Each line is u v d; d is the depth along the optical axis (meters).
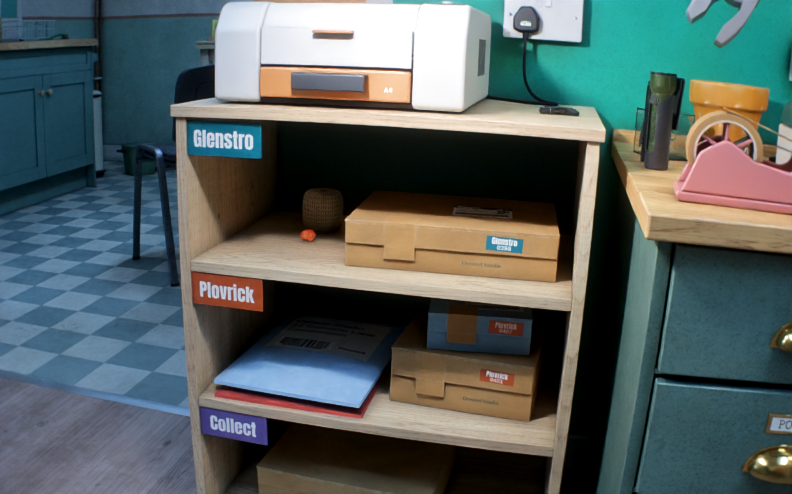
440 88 1.054
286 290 1.583
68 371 1.990
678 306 0.810
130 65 5.173
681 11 1.296
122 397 1.864
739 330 0.802
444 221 1.168
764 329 0.795
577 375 1.520
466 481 1.452
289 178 1.517
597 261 1.451
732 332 0.804
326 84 1.056
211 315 1.271
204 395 1.246
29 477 1.473
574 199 1.407
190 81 2.522
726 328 0.804
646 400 0.865
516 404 1.200
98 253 3.098
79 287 2.670
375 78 1.066
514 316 1.204
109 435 1.680
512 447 1.140
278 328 1.468
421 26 1.043
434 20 1.043
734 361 0.812
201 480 1.284
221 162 1.256
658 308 0.834
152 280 2.789
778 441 0.823
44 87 3.822
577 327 1.067
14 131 3.630
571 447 1.548
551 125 0.998
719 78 1.312
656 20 1.311
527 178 1.416
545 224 1.176
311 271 1.145
